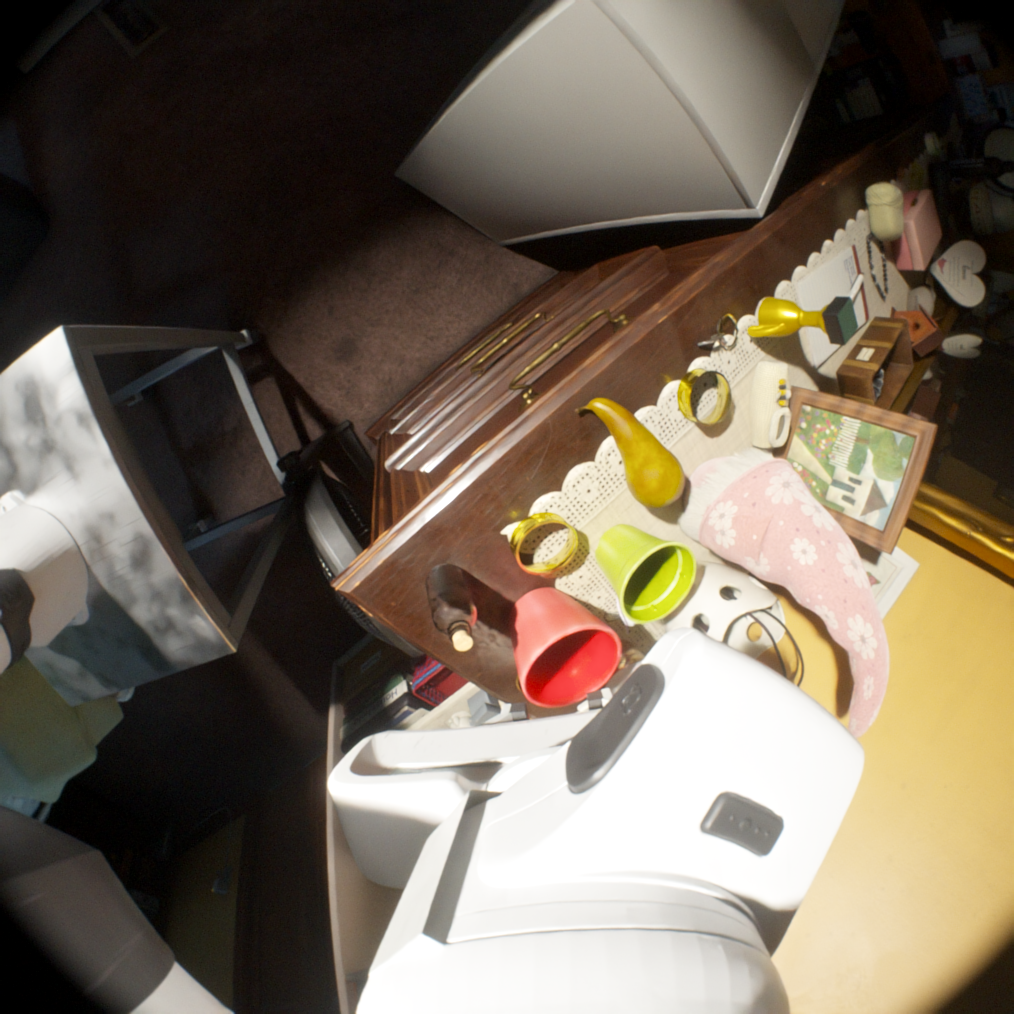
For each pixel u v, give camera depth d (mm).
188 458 897
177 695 1097
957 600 349
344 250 865
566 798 65
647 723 66
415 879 65
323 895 835
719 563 480
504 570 415
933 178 430
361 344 968
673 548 397
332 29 592
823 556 300
